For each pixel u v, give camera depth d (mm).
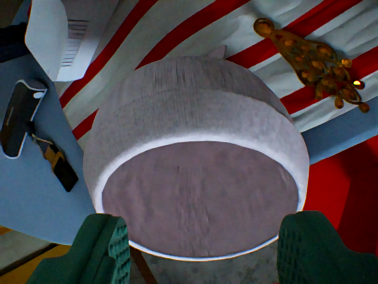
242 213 233
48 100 405
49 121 414
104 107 168
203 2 244
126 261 93
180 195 253
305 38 204
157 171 255
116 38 308
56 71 317
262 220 215
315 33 199
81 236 76
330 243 67
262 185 235
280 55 217
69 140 395
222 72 160
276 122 148
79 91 360
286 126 152
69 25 276
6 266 1198
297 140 156
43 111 418
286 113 169
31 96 388
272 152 141
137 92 154
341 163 973
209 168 261
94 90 344
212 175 259
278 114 151
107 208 194
